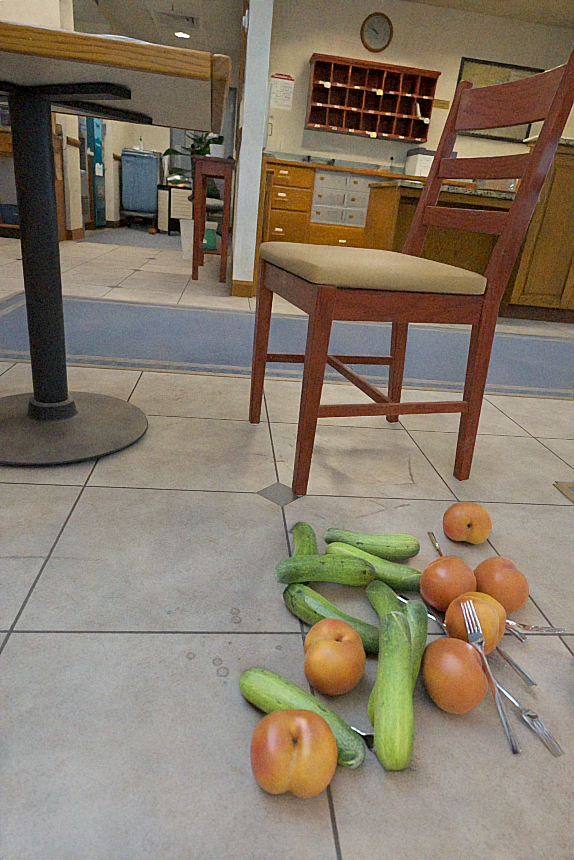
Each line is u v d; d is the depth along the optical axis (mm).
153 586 838
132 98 1025
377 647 734
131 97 1015
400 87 4915
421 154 4969
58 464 1139
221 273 3800
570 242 3499
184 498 1087
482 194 3276
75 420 1291
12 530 931
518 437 1601
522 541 1070
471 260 3769
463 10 4935
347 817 550
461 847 534
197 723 629
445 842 537
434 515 1128
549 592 928
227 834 523
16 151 1062
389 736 574
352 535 956
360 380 1272
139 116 1223
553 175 3332
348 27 4912
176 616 784
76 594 804
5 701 630
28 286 1162
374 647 734
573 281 3601
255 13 2805
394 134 5290
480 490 1256
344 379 1962
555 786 604
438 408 1176
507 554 1022
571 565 1010
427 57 5068
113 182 7133
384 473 1286
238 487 1151
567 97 980
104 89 888
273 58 4949
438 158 1318
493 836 547
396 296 1030
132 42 734
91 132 6367
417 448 1446
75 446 1196
